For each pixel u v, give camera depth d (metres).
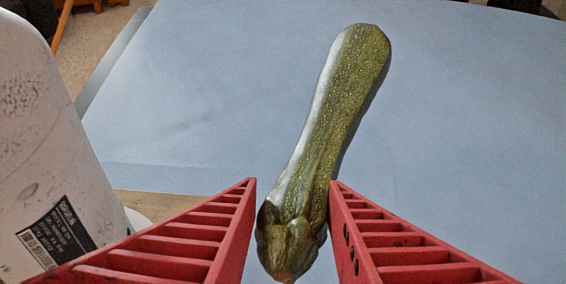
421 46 0.495
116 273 0.074
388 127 0.384
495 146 0.361
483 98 0.416
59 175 0.145
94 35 2.382
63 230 0.152
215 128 0.388
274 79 0.443
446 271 0.082
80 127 0.170
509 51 0.495
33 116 0.125
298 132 0.381
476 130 0.378
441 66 0.462
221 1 0.598
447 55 0.481
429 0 0.606
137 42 0.517
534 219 0.293
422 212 0.309
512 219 0.296
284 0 0.594
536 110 0.401
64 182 0.148
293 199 0.164
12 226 0.129
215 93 0.427
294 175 0.179
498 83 0.438
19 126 0.119
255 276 0.274
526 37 0.531
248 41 0.505
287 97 0.420
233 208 0.129
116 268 0.085
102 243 0.182
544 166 0.337
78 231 0.162
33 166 0.129
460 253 0.089
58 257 0.154
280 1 0.592
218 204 0.131
